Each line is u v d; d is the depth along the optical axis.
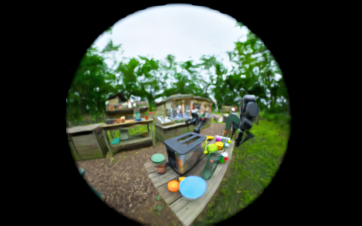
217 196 0.306
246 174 0.402
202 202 0.100
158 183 0.219
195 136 0.435
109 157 0.782
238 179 0.412
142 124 1.476
